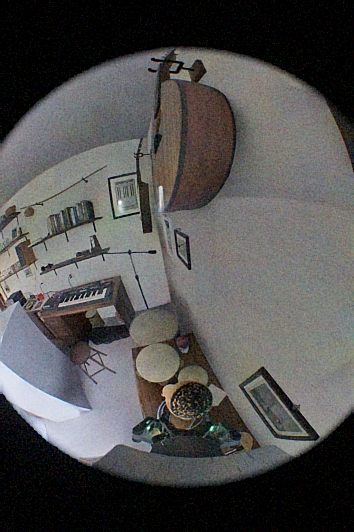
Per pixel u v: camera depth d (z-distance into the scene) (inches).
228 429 2.50
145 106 15.94
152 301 78.12
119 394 29.47
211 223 12.67
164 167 5.61
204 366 22.41
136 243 60.45
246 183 6.66
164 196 6.79
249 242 8.29
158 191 7.15
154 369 20.88
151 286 73.42
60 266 42.10
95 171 35.46
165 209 7.19
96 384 30.85
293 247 5.02
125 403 26.21
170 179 4.99
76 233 46.77
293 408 2.87
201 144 3.15
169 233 33.79
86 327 55.78
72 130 12.68
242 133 4.62
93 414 16.59
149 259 66.29
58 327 37.99
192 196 5.61
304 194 3.45
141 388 17.70
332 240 2.80
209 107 2.07
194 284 23.63
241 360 11.81
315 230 3.55
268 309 7.55
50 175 26.95
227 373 16.40
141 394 16.37
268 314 7.58
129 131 28.96
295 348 5.03
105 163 38.05
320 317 3.62
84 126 14.34
